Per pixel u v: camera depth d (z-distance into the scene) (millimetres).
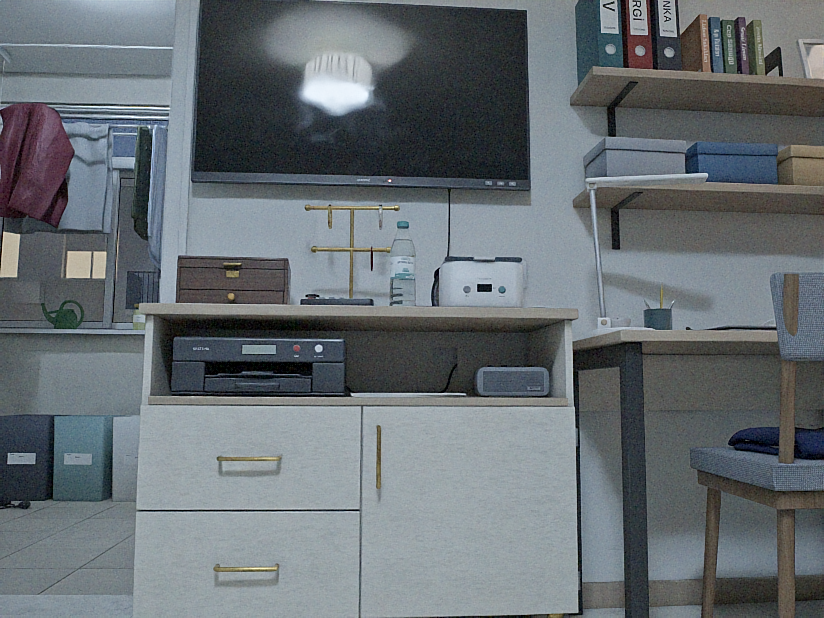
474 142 2087
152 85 4639
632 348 1568
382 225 1972
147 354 1603
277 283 1779
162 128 3998
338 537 1571
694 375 2056
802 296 1311
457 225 2115
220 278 1762
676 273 2151
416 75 2097
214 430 1578
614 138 1971
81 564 2471
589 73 1999
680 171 1987
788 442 1298
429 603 1570
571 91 2194
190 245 2046
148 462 1558
